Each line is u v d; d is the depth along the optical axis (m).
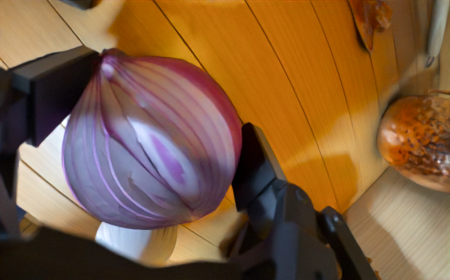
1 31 0.061
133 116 0.063
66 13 0.070
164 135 0.063
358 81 0.138
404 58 0.146
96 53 0.058
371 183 0.211
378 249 0.156
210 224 0.150
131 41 0.086
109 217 0.056
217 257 0.173
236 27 0.098
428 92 0.154
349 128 0.155
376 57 0.135
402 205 0.169
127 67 0.055
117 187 0.059
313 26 0.109
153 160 0.072
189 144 0.062
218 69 0.105
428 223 0.138
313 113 0.136
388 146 0.153
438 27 0.125
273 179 0.059
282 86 0.120
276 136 0.134
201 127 0.058
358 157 0.178
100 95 0.056
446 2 0.107
